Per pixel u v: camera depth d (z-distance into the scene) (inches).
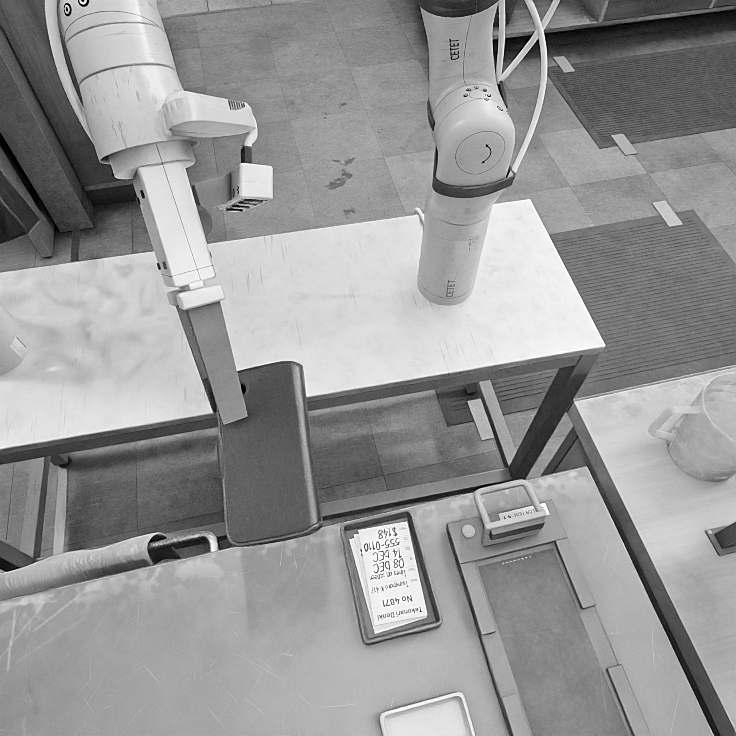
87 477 57.73
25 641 20.95
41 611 21.50
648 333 67.41
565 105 91.91
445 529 23.22
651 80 95.58
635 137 87.36
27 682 20.24
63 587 21.97
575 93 93.51
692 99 92.63
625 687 19.63
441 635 21.10
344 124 89.06
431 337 35.05
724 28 104.81
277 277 37.61
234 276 37.65
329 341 34.86
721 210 78.93
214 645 20.90
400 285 37.28
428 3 22.37
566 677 19.95
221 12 107.36
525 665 20.15
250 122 17.26
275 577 22.19
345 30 104.04
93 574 24.31
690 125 88.94
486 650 20.42
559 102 92.35
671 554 24.26
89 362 33.99
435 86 27.25
